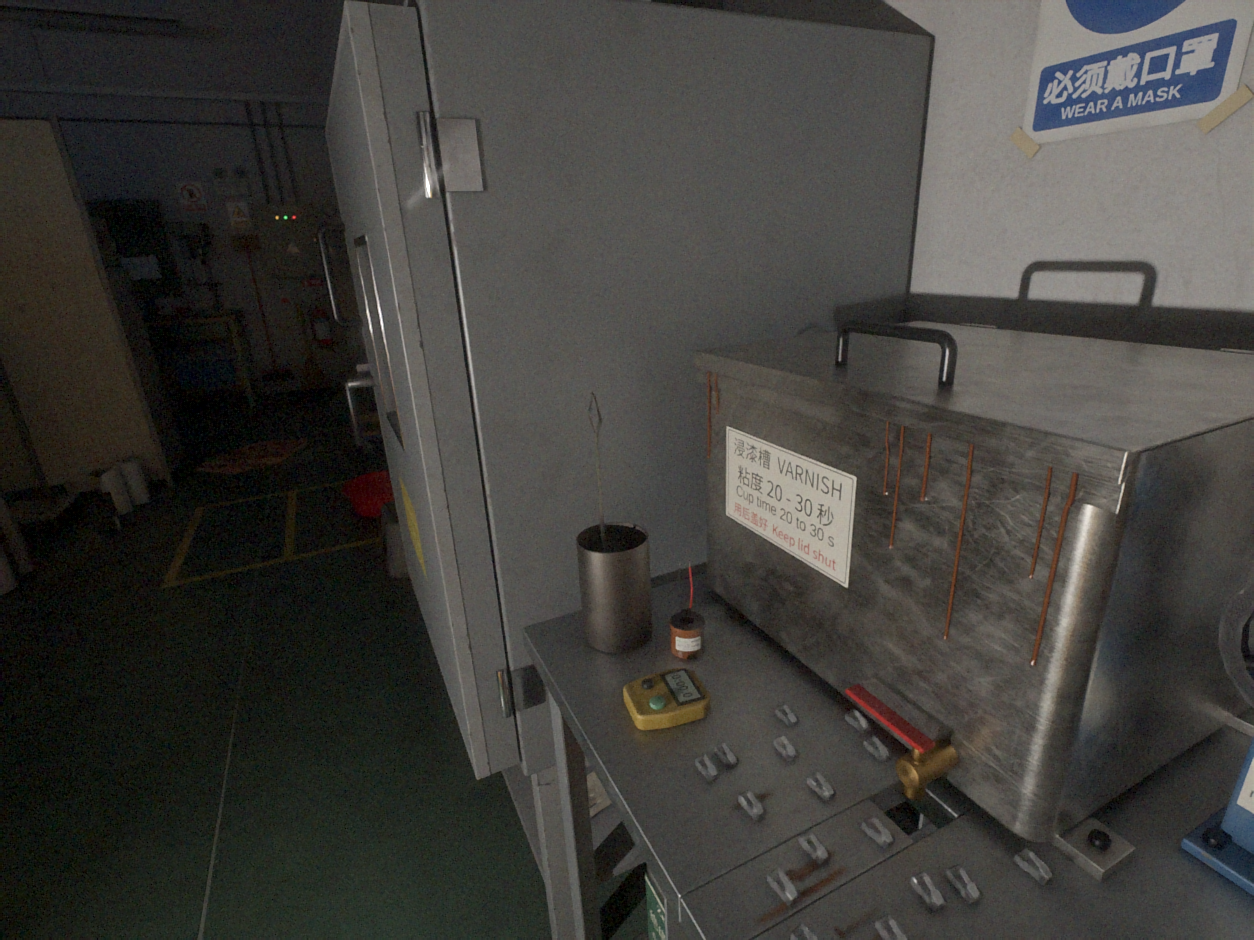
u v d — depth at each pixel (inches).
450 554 31.22
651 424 34.08
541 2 25.95
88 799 62.39
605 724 24.62
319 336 246.71
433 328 27.86
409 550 52.58
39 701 76.99
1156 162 27.39
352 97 27.19
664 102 29.38
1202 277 26.72
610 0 27.09
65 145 125.09
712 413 29.31
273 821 58.95
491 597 32.96
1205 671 19.93
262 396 245.19
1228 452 16.16
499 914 49.73
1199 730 21.27
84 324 134.41
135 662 83.70
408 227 26.28
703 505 37.26
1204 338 27.06
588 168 28.71
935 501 18.96
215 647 86.13
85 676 81.31
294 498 138.57
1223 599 18.86
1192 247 26.83
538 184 27.95
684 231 31.69
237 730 70.64
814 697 25.52
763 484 26.70
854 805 20.65
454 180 26.32
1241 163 24.96
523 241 28.37
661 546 36.76
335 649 84.42
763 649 28.65
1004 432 16.27
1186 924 16.68
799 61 31.79
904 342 28.58
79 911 51.53
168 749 68.35
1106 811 19.99
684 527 37.11
